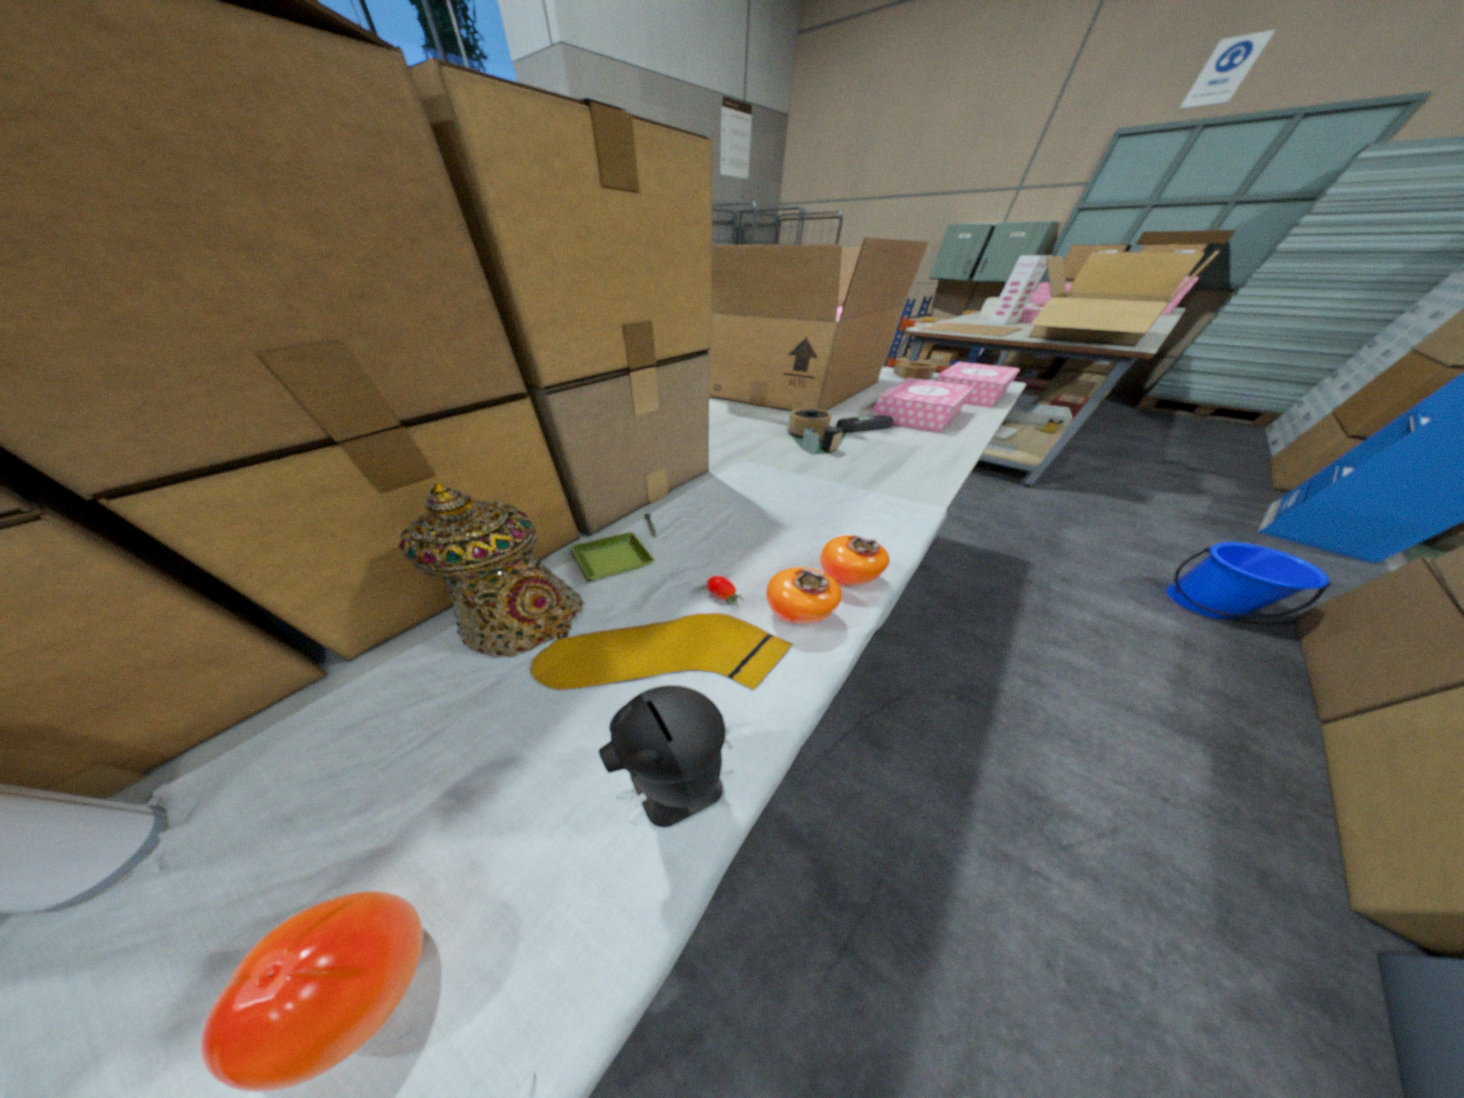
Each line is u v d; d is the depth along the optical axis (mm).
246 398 268
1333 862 887
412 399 342
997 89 3273
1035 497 2217
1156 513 2082
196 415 255
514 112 303
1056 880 862
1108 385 1838
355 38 242
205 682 326
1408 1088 641
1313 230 2512
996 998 725
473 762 335
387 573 401
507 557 343
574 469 513
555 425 460
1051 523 2003
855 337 991
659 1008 715
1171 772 1041
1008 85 3229
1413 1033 673
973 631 1430
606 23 2836
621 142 370
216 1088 204
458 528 328
